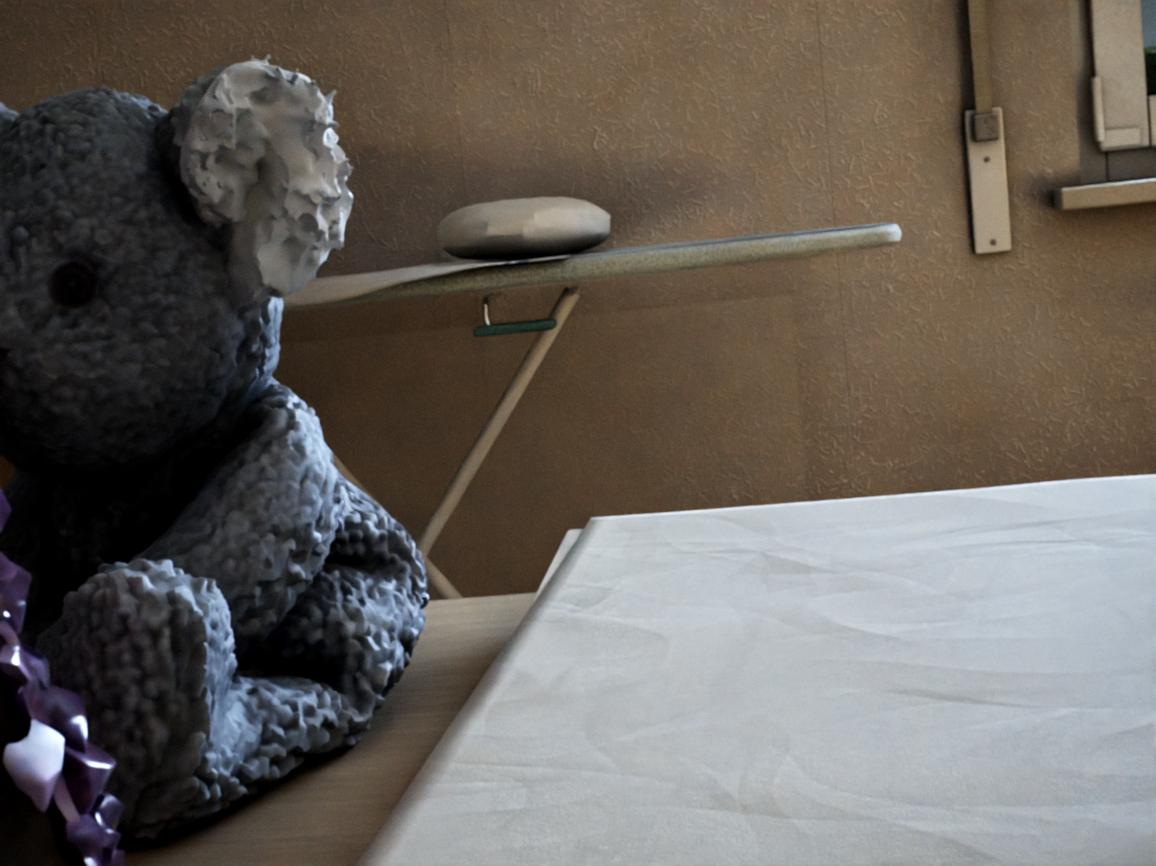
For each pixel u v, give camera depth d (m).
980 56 2.291
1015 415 2.369
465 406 2.456
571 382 2.434
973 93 2.320
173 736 0.387
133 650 0.381
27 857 0.175
